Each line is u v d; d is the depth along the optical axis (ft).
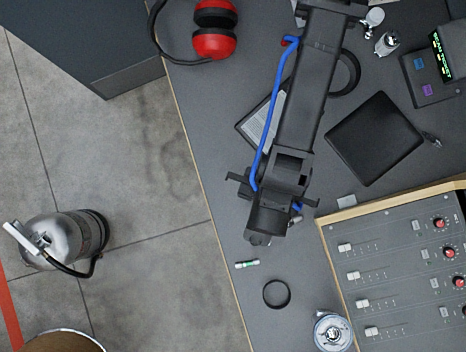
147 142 5.830
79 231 4.743
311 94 2.009
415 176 3.268
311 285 3.256
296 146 2.068
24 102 5.883
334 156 3.285
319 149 3.290
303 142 2.061
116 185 5.819
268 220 2.267
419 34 3.304
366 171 3.224
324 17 1.931
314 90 2.004
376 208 3.060
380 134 3.231
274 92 2.088
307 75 1.992
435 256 2.990
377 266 3.083
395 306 3.064
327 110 3.298
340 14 1.923
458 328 2.971
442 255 2.979
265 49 3.324
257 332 3.253
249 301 3.262
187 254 5.768
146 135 5.833
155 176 5.812
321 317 2.926
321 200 3.276
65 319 5.772
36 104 5.879
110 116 5.852
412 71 3.223
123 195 5.812
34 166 5.850
